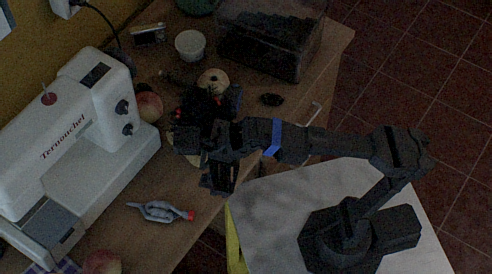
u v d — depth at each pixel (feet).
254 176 5.805
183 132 3.785
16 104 5.270
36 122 4.083
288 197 5.463
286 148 3.676
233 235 6.138
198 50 5.445
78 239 4.654
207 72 5.232
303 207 5.413
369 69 8.755
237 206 5.413
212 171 3.877
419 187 7.768
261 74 5.520
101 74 4.294
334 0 9.456
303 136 3.759
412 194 5.487
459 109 8.401
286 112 5.305
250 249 5.204
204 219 4.772
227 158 3.906
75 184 4.643
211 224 7.342
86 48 4.425
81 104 4.184
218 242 7.361
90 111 4.271
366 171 5.607
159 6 5.946
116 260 4.392
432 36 9.087
